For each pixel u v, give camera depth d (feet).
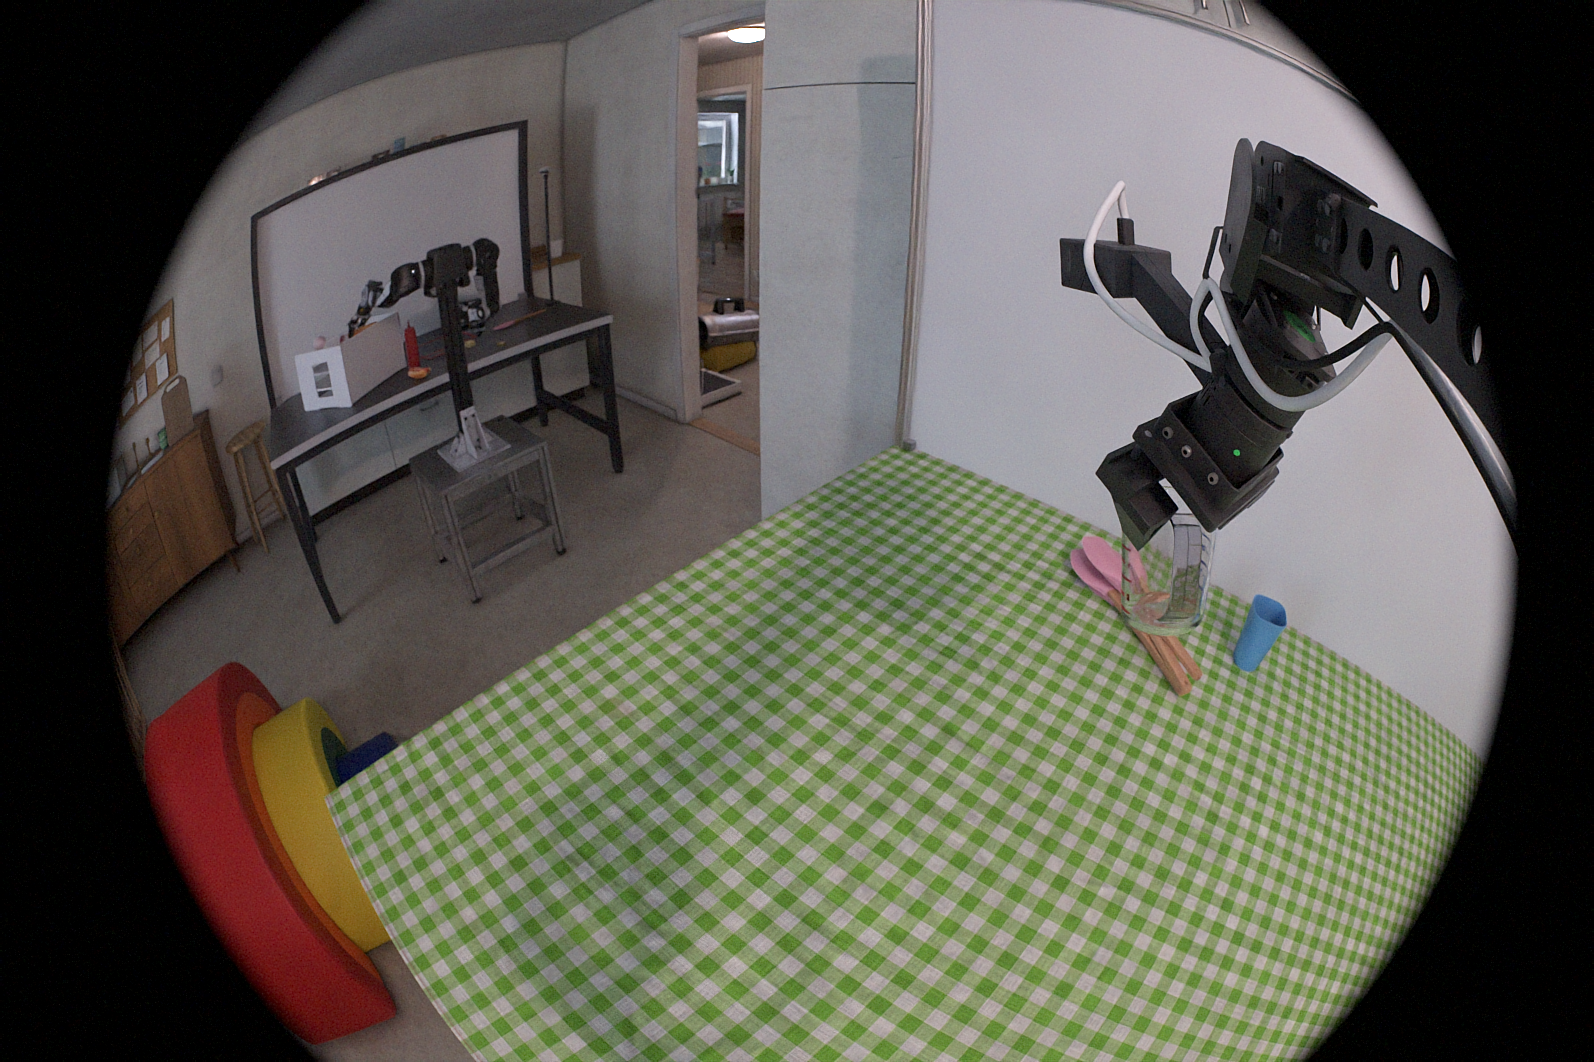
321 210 5.584
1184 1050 1.086
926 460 3.938
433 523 7.185
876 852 1.871
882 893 1.747
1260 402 0.805
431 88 6.841
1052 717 2.317
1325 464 2.240
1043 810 1.974
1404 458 1.828
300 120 4.847
